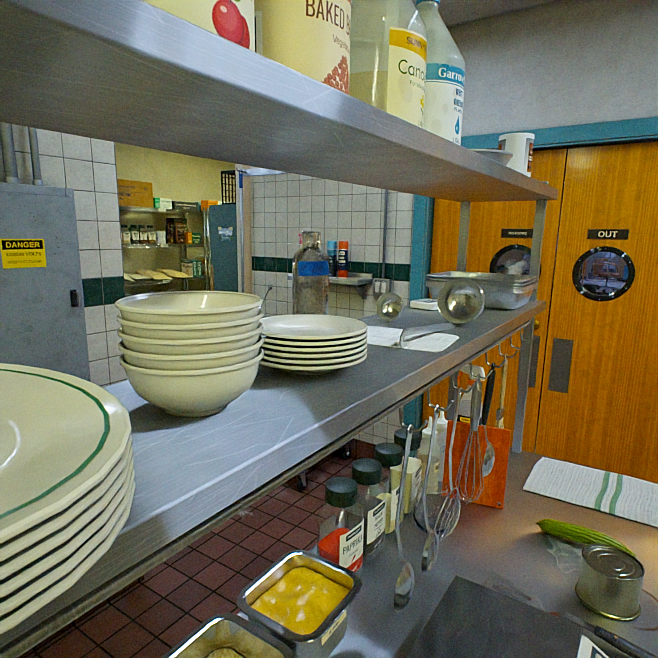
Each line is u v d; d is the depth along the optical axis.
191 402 0.477
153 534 0.337
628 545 1.096
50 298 1.658
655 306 2.407
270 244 3.635
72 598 0.292
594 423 2.644
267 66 0.372
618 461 2.609
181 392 0.467
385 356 0.770
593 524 1.173
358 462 1.034
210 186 6.345
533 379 2.783
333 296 3.394
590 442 2.671
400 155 0.638
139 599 2.151
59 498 0.232
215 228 4.028
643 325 2.447
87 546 0.247
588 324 2.583
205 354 0.461
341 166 0.751
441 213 2.928
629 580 0.868
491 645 0.722
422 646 0.718
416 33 0.728
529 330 1.468
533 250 1.426
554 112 2.469
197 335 0.457
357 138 0.527
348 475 3.267
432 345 0.845
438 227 2.952
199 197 6.219
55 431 0.322
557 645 0.724
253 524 2.707
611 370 2.558
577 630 0.752
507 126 2.601
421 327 0.878
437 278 1.341
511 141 1.226
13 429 0.351
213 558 2.423
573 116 2.426
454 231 2.901
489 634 0.741
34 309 1.620
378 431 3.365
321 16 0.541
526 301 1.345
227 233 3.960
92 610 2.071
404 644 0.823
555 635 0.742
